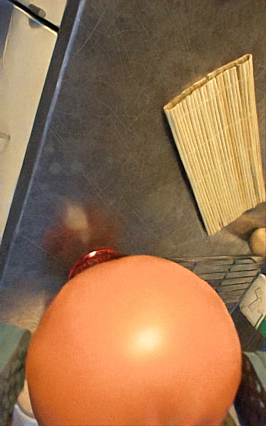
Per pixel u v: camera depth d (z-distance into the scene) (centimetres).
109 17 28.0
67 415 7.5
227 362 8.3
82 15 27.0
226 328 8.7
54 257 41.0
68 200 37.0
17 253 38.0
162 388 7.3
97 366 7.3
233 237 58.1
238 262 64.3
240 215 55.0
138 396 7.2
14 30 46.8
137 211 43.1
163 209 45.3
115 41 29.4
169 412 7.5
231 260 62.6
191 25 31.8
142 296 8.1
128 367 7.3
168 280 8.6
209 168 43.5
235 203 50.7
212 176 44.7
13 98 44.4
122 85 32.1
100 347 7.5
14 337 9.0
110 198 39.7
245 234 59.4
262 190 51.6
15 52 45.4
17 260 38.6
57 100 30.0
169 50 32.3
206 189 45.8
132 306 8.0
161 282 8.5
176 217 47.6
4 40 51.4
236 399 9.9
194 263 54.4
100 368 7.3
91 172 36.3
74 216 38.7
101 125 33.5
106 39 29.0
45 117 31.1
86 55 28.9
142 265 9.1
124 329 7.6
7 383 8.1
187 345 7.7
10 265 38.5
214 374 7.9
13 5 48.5
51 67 30.8
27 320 45.5
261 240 57.3
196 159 41.4
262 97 41.7
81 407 7.3
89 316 7.9
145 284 8.4
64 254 41.5
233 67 36.6
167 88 34.6
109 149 35.6
